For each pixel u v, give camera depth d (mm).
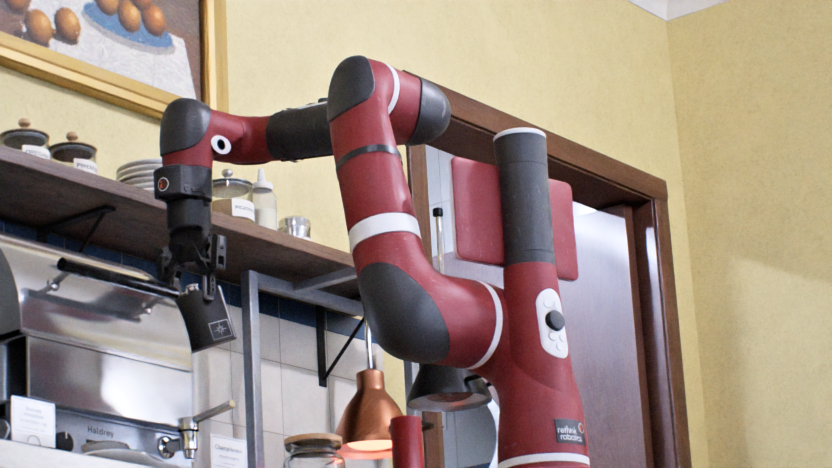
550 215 3297
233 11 4545
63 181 3689
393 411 4070
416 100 3419
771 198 5754
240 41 4540
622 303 5701
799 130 5744
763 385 5647
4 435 2838
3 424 2837
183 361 3416
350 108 3315
